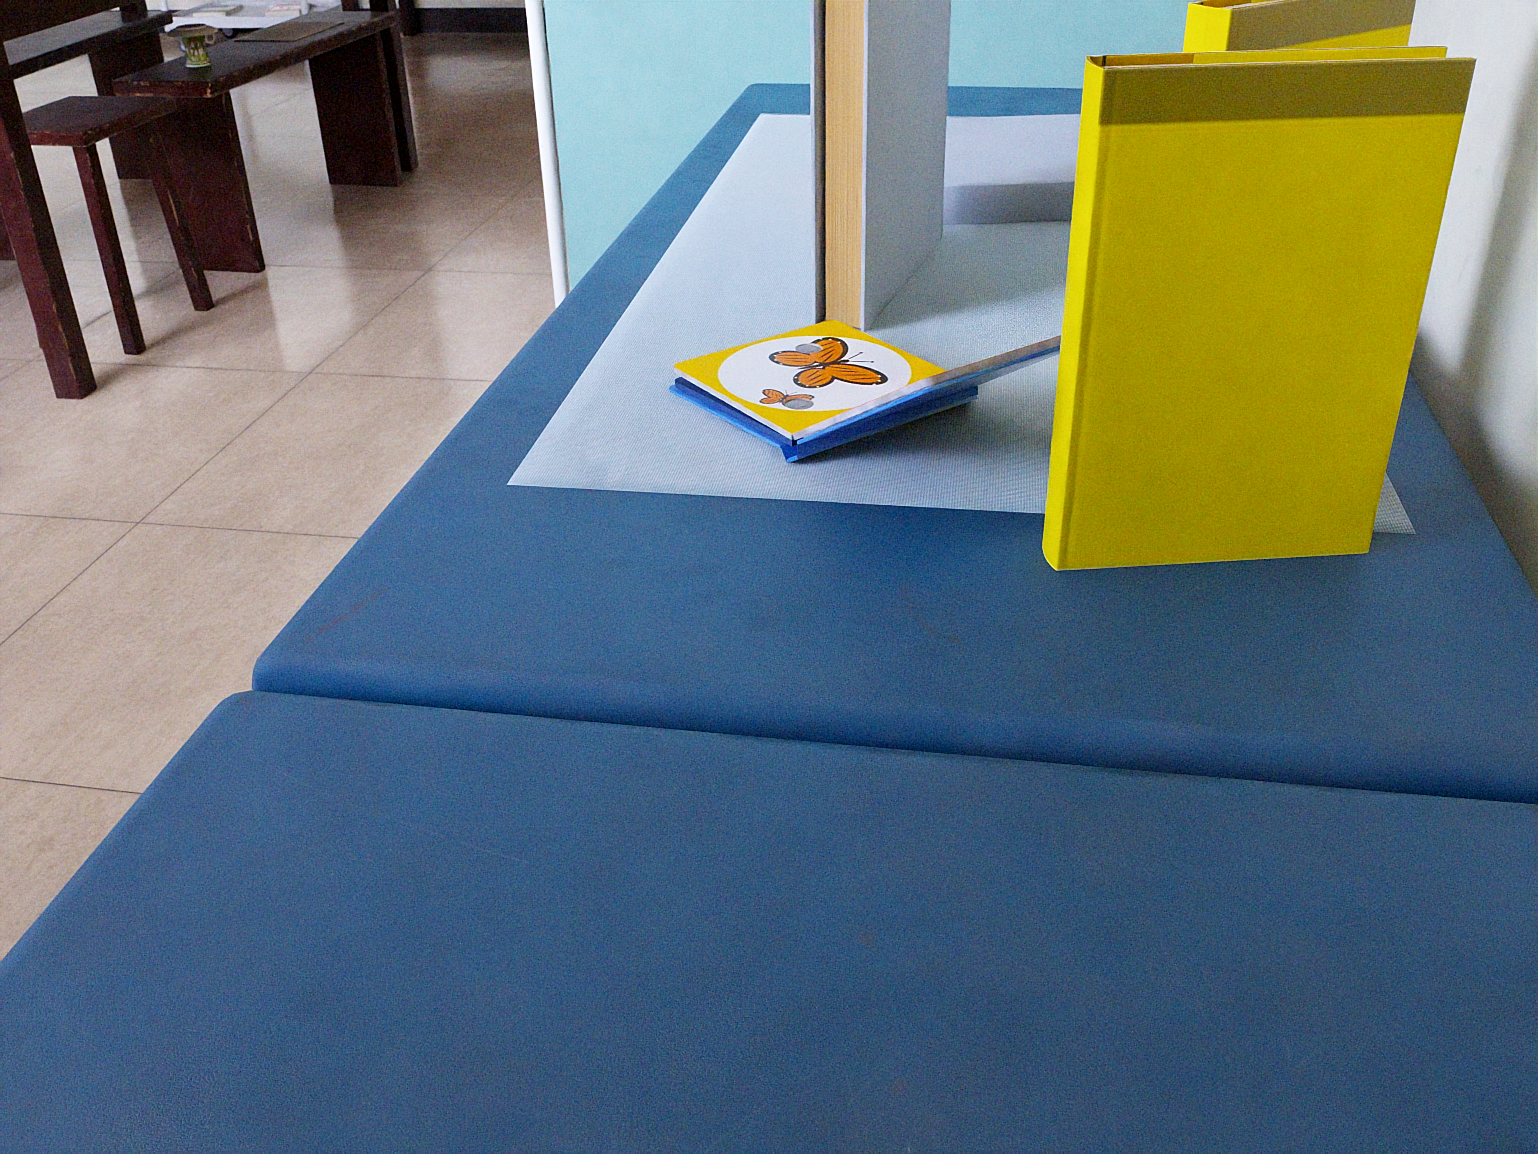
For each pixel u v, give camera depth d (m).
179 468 2.315
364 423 2.452
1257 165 0.585
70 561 2.054
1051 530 0.681
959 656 0.622
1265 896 0.489
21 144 2.361
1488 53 0.903
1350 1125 0.407
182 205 3.133
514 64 5.232
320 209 3.618
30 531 2.137
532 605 0.667
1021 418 0.836
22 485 2.275
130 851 0.522
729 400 0.829
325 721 0.590
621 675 0.616
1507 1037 0.432
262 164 4.040
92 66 3.786
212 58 3.125
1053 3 1.690
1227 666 0.611
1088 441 0.648
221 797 0.548
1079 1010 0.447
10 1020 0.452
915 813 0.532
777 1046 0.438
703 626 0.648
